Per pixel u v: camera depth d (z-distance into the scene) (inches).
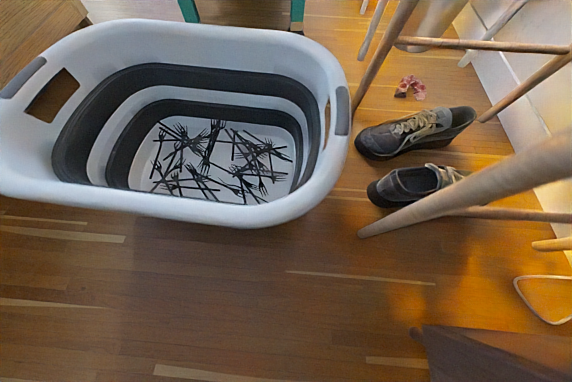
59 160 12.28
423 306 14.66
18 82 11.28
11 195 8.59
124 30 13.99
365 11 31.41
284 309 14.49
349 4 32.24
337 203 17.95
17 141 10.82
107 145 15.77
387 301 14.77
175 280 15.21
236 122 19.77
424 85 23.38
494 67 23.33
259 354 13.40
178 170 19.07
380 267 15.75
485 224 17.28
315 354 13.43
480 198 6.94
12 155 10.21
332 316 14.34
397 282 15.32
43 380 12.74
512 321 14.33
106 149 15.68
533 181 5.53
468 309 14.61
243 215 8.12
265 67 15.29
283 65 14.88
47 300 14.58
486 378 7.16
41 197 8.47
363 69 25.62
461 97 23.69
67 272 15.37
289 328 14.02
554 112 17.95
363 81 18.63
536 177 5.40
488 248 16.44
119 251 16.05
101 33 13.68
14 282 15.05
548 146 5.06
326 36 28.53
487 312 14.54
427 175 18.04
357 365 13.21
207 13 30.72
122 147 16.75
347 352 13.49
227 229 16.87
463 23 28.21
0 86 18.28
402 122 18.56
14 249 16.03
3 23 18.34
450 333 9.31
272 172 18.66
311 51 12.99
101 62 14.60
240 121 19.61
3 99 10.72
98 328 13.91
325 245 16.41
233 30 13.56
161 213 8.23
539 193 18.27
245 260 15.86
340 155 9.40
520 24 21.27
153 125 19.36
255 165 18.23
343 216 17.45
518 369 6.26
